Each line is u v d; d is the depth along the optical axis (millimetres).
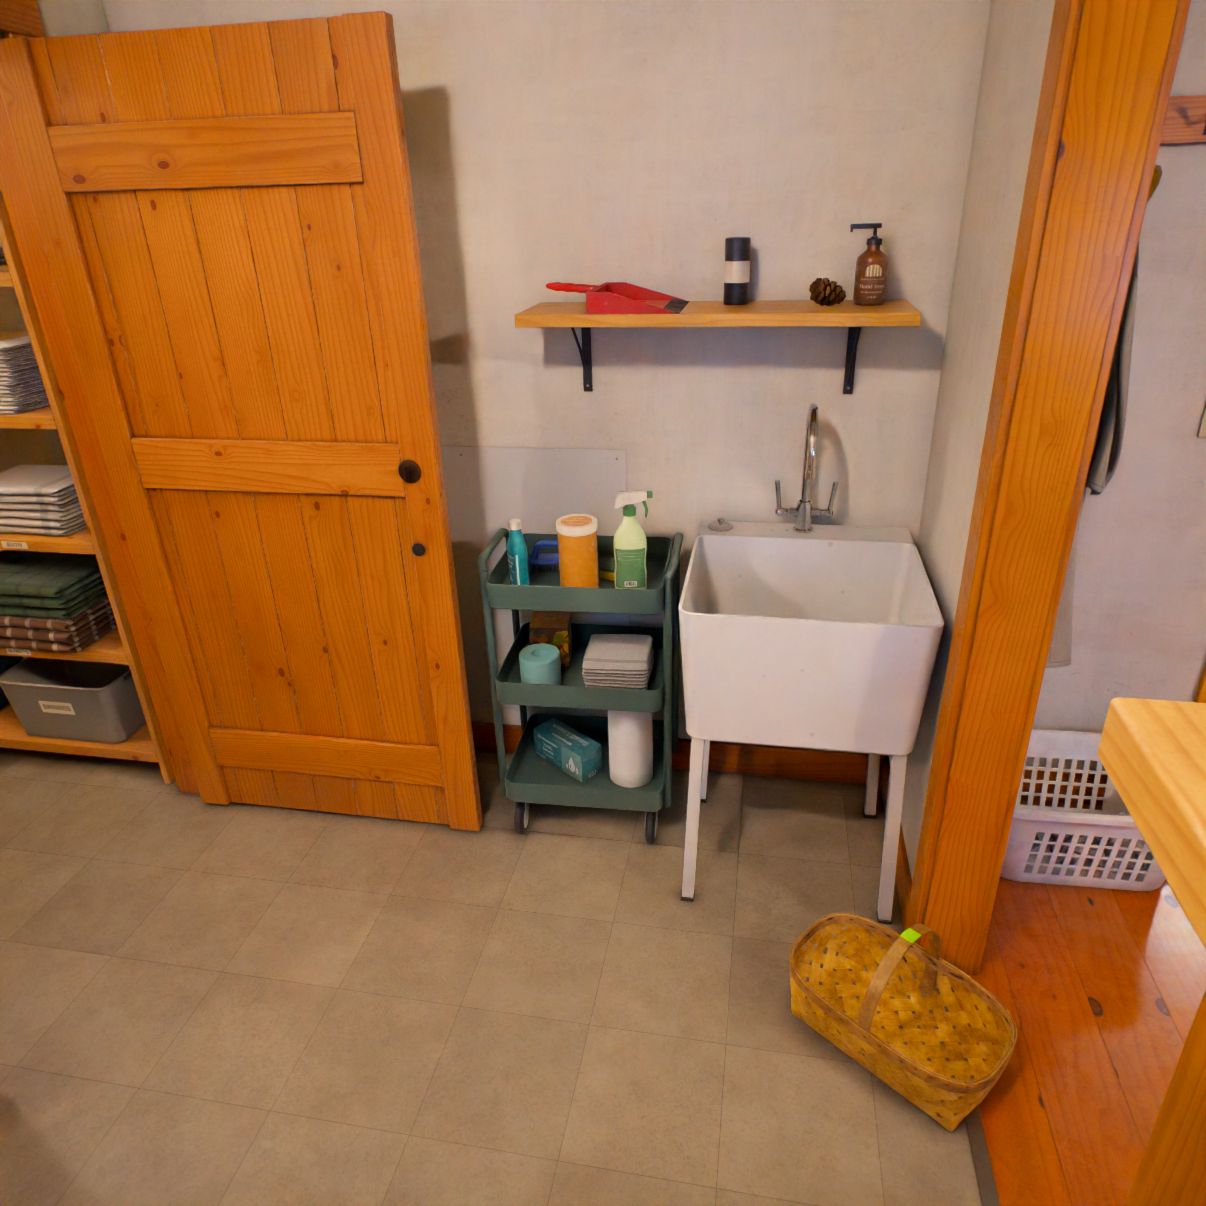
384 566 2212
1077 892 2250
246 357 2037
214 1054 1891
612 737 2433
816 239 2067
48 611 2546
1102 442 2023
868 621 2301
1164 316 2002
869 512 2325
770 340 2184
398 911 2257
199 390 2096
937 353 2125
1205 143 1850
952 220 1998
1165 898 2223
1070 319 1399
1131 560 2252
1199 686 2355
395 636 2298
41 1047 1919
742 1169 1637
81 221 1969
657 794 2358
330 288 1929
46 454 2731
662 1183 1618
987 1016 1831
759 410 2263
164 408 2135
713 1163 1649
